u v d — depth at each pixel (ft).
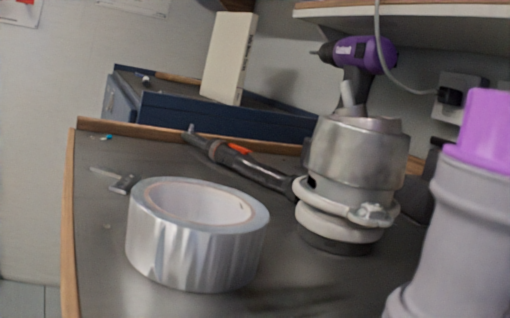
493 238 0.347
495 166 0.348
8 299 3.419
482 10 1.202
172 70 4.590
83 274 0.679
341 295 0.853
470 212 0.358
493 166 0.349
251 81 4.380
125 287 0.688
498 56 1.817
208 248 0.739
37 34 3.731
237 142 2.288
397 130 1.110
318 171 1.105
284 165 2.181
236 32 3.129
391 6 1.626
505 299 0.353
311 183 1.245
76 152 1.470
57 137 4.016
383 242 1.260
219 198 1.021
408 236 1.355
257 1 4.603
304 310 0.761
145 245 0.755
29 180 3.890
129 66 4.138
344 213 1.030
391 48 1.782
